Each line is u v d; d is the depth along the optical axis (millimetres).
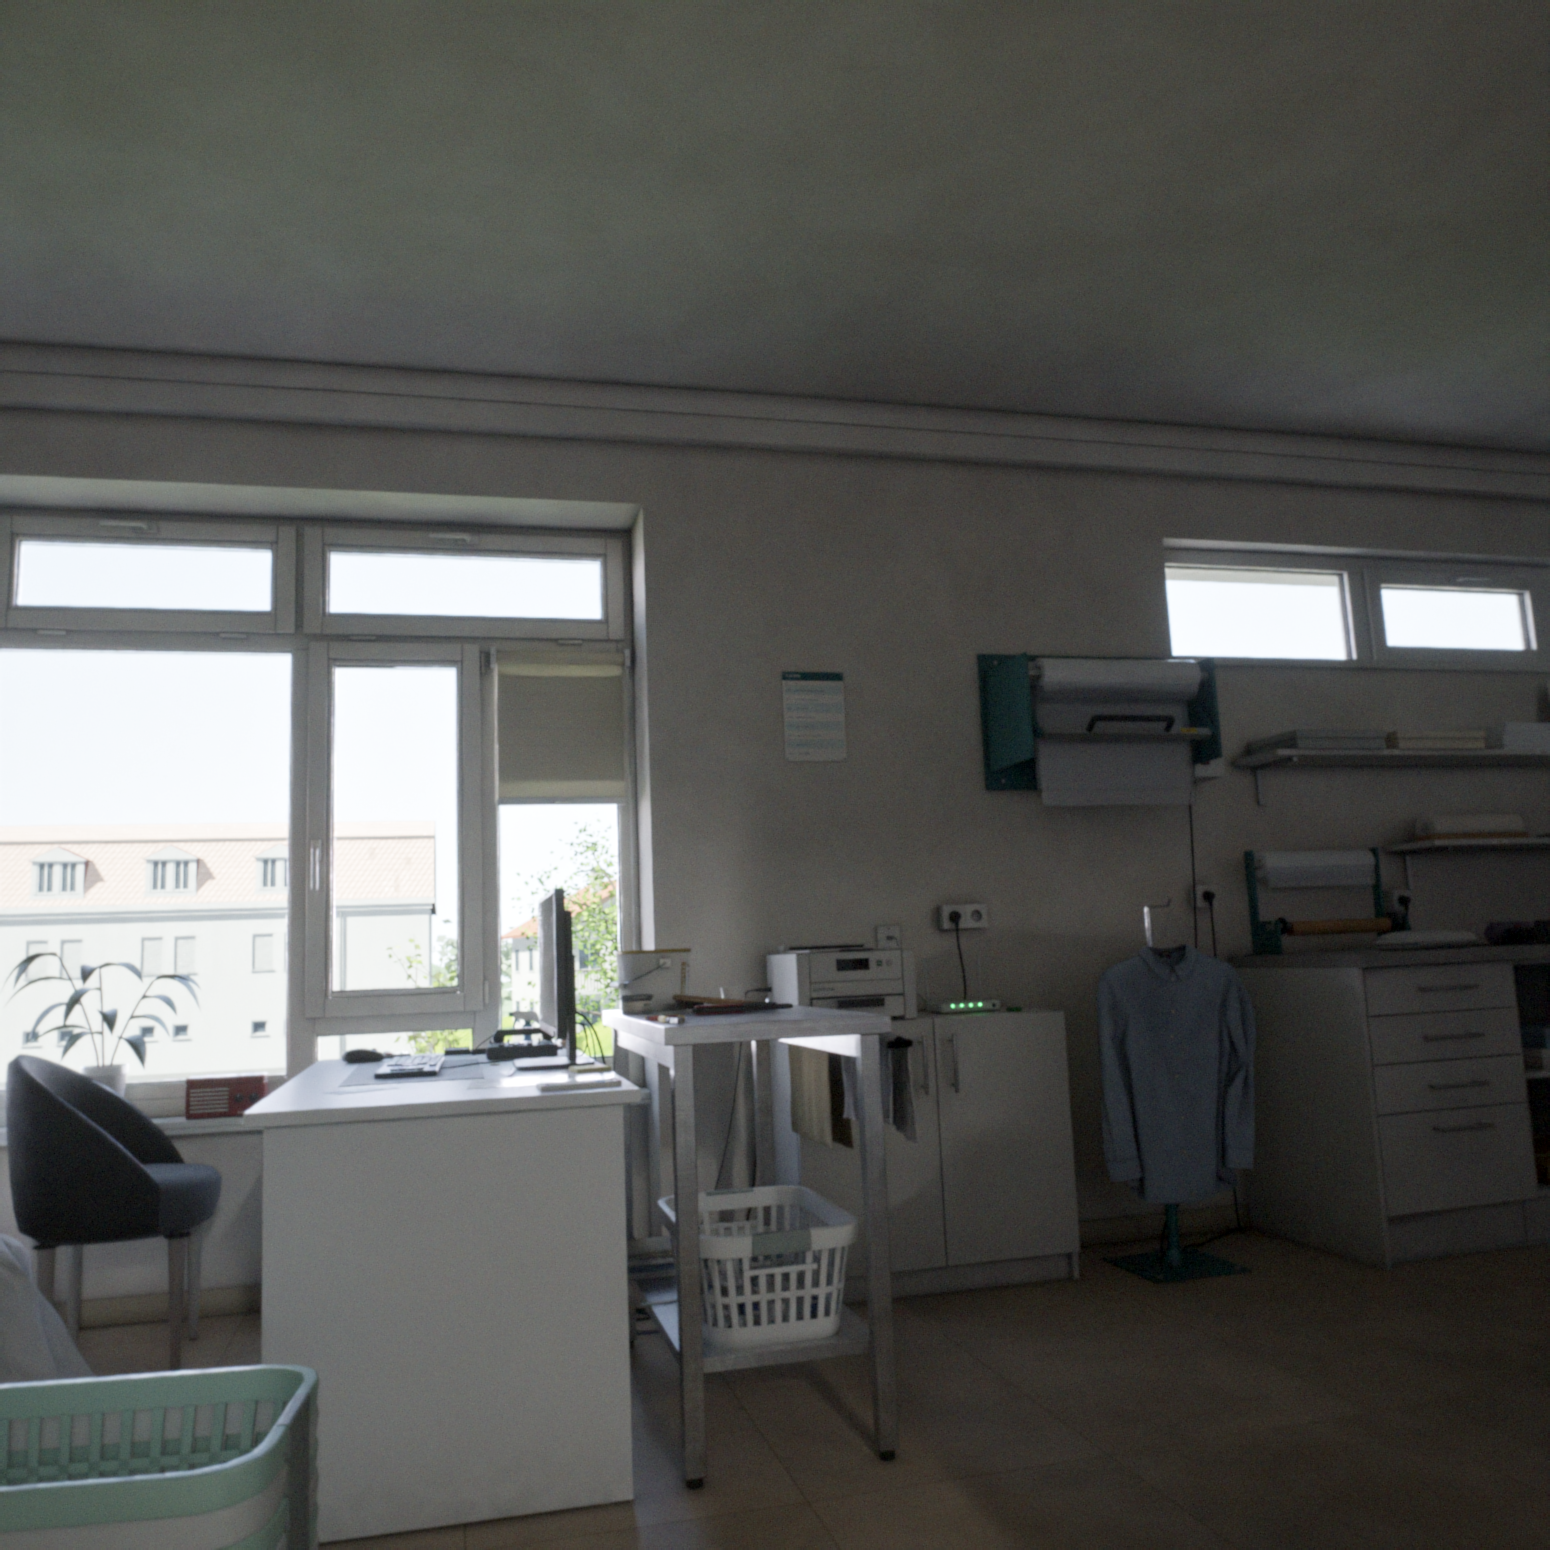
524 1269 2318
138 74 2603
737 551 4203
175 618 3984
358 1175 2273
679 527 4166
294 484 3880
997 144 2962
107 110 2707
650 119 2823
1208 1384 2786
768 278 3514
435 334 3745
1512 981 3907
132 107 2702
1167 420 4584
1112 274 3563
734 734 4107
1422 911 4656
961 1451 2475
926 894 4188
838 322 3777
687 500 4186
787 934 4052
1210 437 4653
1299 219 3319
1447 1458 2328
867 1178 2511
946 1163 3655
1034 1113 3743
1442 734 4456
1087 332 3898
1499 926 4196
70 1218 3077
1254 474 4686
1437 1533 2038
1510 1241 3844
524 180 3025
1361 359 4149
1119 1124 3719
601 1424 2311
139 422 3794
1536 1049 3993
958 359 4046
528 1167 2346
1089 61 2690
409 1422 2233
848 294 3617
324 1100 2391
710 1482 2377
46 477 3710
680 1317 2389
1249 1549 2018
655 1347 3233
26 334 3630
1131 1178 3705
